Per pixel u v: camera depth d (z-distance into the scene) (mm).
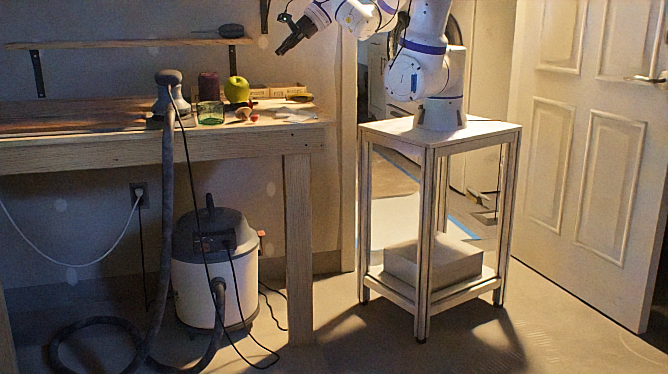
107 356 2055
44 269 2318
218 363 2013
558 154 2437
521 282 2576
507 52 3479
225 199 2433
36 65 2093
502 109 3584
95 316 2253
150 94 2230
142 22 2148
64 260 2329
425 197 1948
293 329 2078
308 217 1966
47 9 2054
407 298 2160
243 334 2186
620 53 2082
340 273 2666
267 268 2585
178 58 2219
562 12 2326
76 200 2273
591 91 2234
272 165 2445
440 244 2355
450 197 3672
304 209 1953
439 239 2403
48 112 1867
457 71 2022
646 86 1998
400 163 4427
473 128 2104
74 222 2295
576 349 2085
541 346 2104
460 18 3494
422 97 1929
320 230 2593
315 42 2341
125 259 2394
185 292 2065
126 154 1708
